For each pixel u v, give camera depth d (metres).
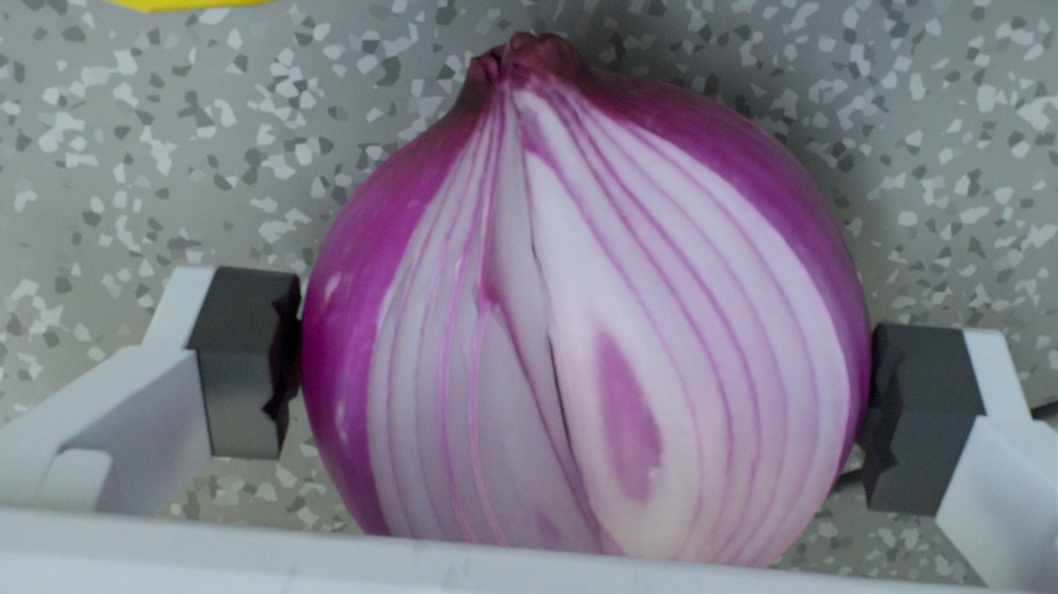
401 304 0.138
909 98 0.189
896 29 0.184
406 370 0.140
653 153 0.139
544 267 0.151
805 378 0.142
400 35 0.177
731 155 0.140
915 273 0.203
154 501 0.147
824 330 0.138
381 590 0.109
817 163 0.192
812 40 0.183
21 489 0.125
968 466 0.145
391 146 0.184
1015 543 0.141
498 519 0.153
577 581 0.111
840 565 0.229
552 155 0.144
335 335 0.141
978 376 0.147
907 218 0.198
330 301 0.144
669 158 0.139
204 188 0.184
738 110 0.187
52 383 0.196
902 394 0.144
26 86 0.175
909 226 0.199
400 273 0.137
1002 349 0.151
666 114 0.142
